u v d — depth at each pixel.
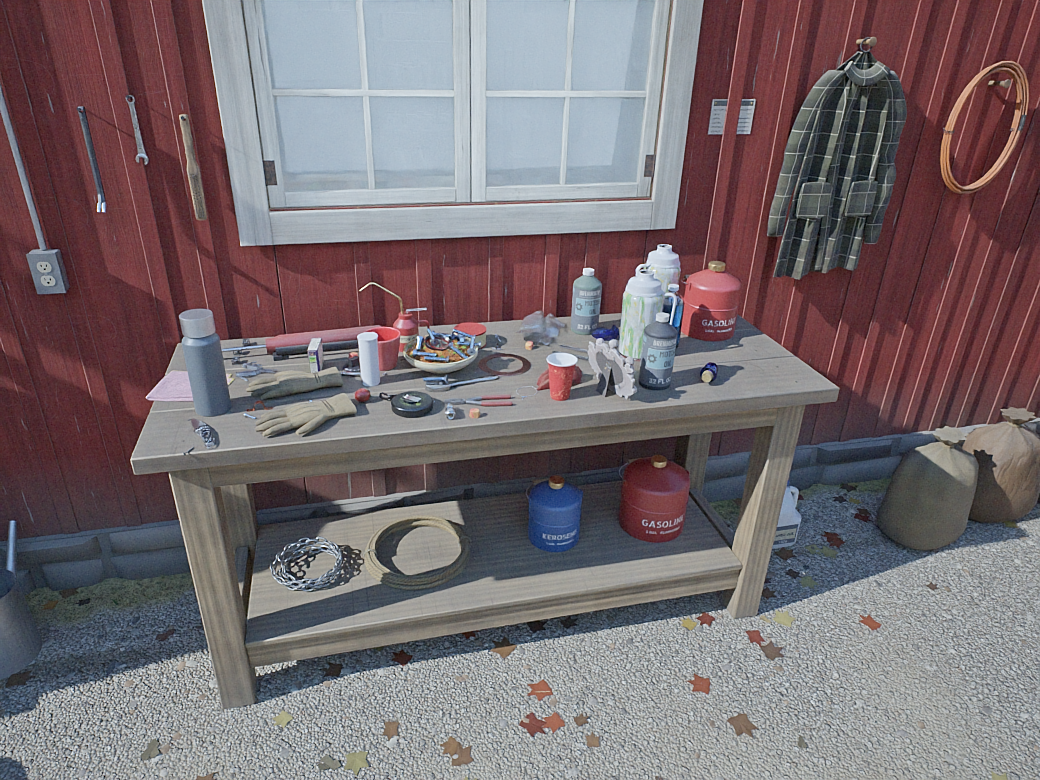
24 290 2.080
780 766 1.966
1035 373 3.213
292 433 1.730
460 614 2.157
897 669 2.271
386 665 2.229
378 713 2.077
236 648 1.987
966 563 2.725
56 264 2.025
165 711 2.068
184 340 1.715
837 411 3.036
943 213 2.709
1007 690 2.214
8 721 2.030
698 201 2.457
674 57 2.198
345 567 2.279
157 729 2.017
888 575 2.654
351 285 2.299
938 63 2.442
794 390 2.002
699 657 2.289
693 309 2.274
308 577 2.235
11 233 2.008
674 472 2.399
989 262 2.865
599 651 2.299
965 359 3.076
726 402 1.949
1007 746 2.043
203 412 1.783
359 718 2.061
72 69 1.874
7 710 2.061
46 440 2.282
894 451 3.190
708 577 2.343
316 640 2.068
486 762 1.951
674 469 2.413
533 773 1.927
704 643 2.341
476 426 1.794
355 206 2.196
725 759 1.979
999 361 3.129
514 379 2.016
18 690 2.121
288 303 2.277
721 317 2.253
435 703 2.112
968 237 2.786
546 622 2.397
